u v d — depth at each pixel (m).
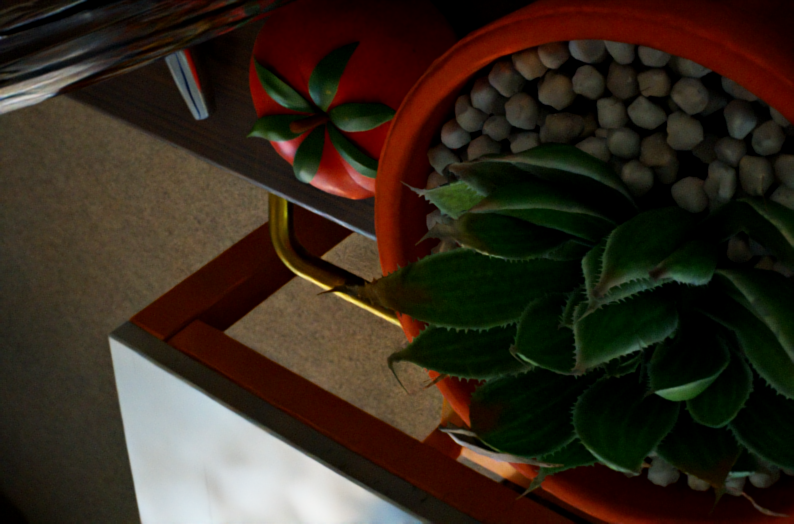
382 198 0.197
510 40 0.164
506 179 0.176
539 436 0.187
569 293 0.186
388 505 0.487
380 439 0.517
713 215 0.169
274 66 0.258
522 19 0.162
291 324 1.336
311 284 1.273
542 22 0.159
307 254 0.372
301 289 1.289
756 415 0.172
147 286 1.494
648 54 0.158
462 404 0.213
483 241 0.167
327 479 0.506
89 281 1.588
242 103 0.337
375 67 0.247
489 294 0.190
